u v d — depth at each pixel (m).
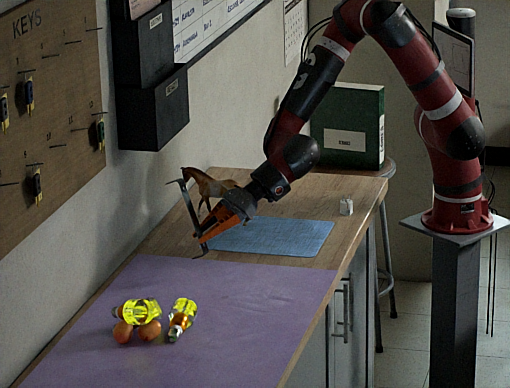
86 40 3.059
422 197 5.340
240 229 3.606
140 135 3.323
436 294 3.879
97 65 3.135
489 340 4.943
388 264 5.062
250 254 3.447
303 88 3.432
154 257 3.447
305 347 3.257
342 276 3.639
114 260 3.379
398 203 5.378
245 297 3.200
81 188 3.140
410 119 5.242
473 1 6.515
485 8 6.510
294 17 5.002
